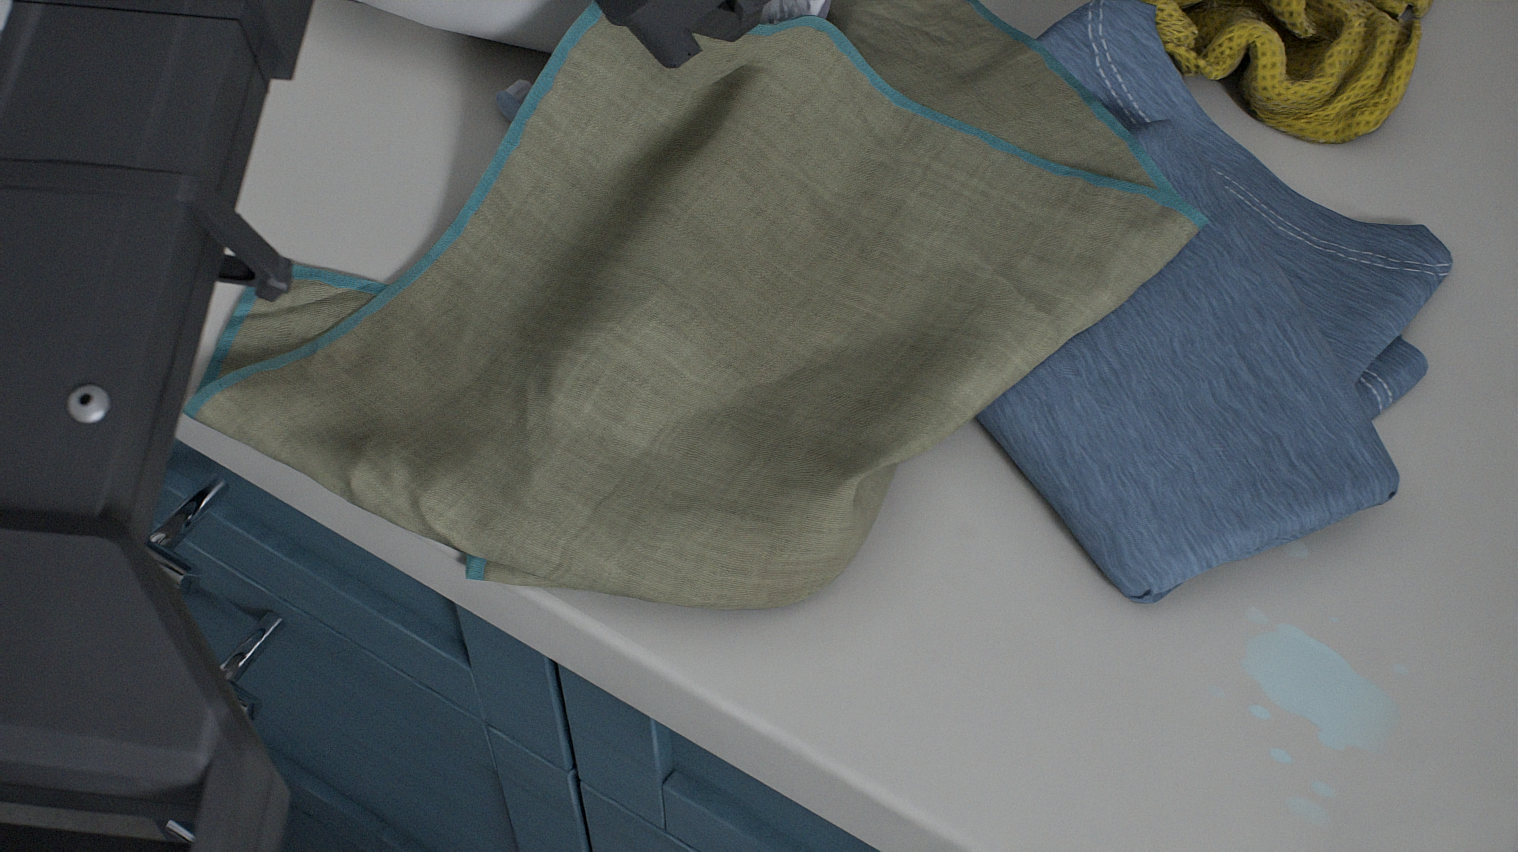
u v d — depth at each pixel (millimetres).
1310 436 543
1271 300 567
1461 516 555
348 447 558
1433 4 684
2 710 260
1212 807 503
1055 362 558
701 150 584
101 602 267
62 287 297
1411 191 631
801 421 545
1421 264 601
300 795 975
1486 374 586
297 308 604
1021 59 633
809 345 565
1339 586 542
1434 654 529
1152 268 572
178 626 268
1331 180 634
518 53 673
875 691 524
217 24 319
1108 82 639
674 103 602
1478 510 557
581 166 609
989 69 631
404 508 547
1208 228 585
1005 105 617
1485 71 664
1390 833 498
